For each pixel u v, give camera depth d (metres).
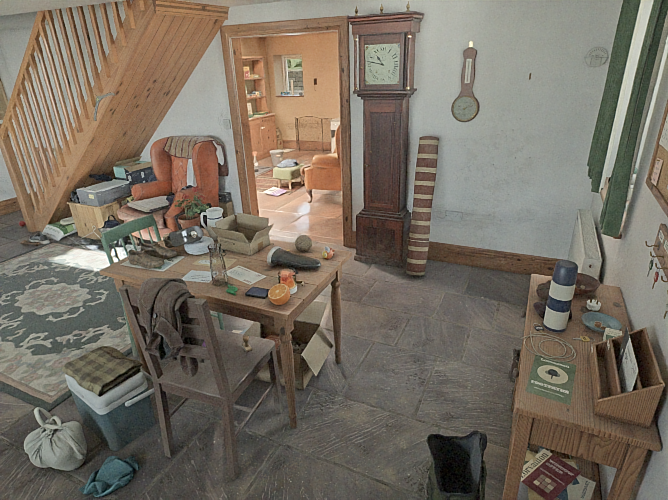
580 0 2.893
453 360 2.740
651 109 2.740
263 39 8.611
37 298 3.643
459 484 1.937
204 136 4.454
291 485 1.974
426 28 3.353
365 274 3.855
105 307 3.467
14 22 4.633
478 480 1.560
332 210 5.492
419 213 3.623
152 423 2.315
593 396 1.303
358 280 3.758
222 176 4.782
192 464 2.097
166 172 4.683
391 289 3.589
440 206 3.852
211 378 1.974
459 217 3.807
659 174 1.556
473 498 1.564
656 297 1.409
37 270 4.149
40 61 3.997
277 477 2.015
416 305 3.348
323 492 1.938
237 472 2.019
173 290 1.643
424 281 3.693
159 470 2.073
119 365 2.164
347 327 3.110
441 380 2.573
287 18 3.790
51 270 4.137
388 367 2.697
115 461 2.029
